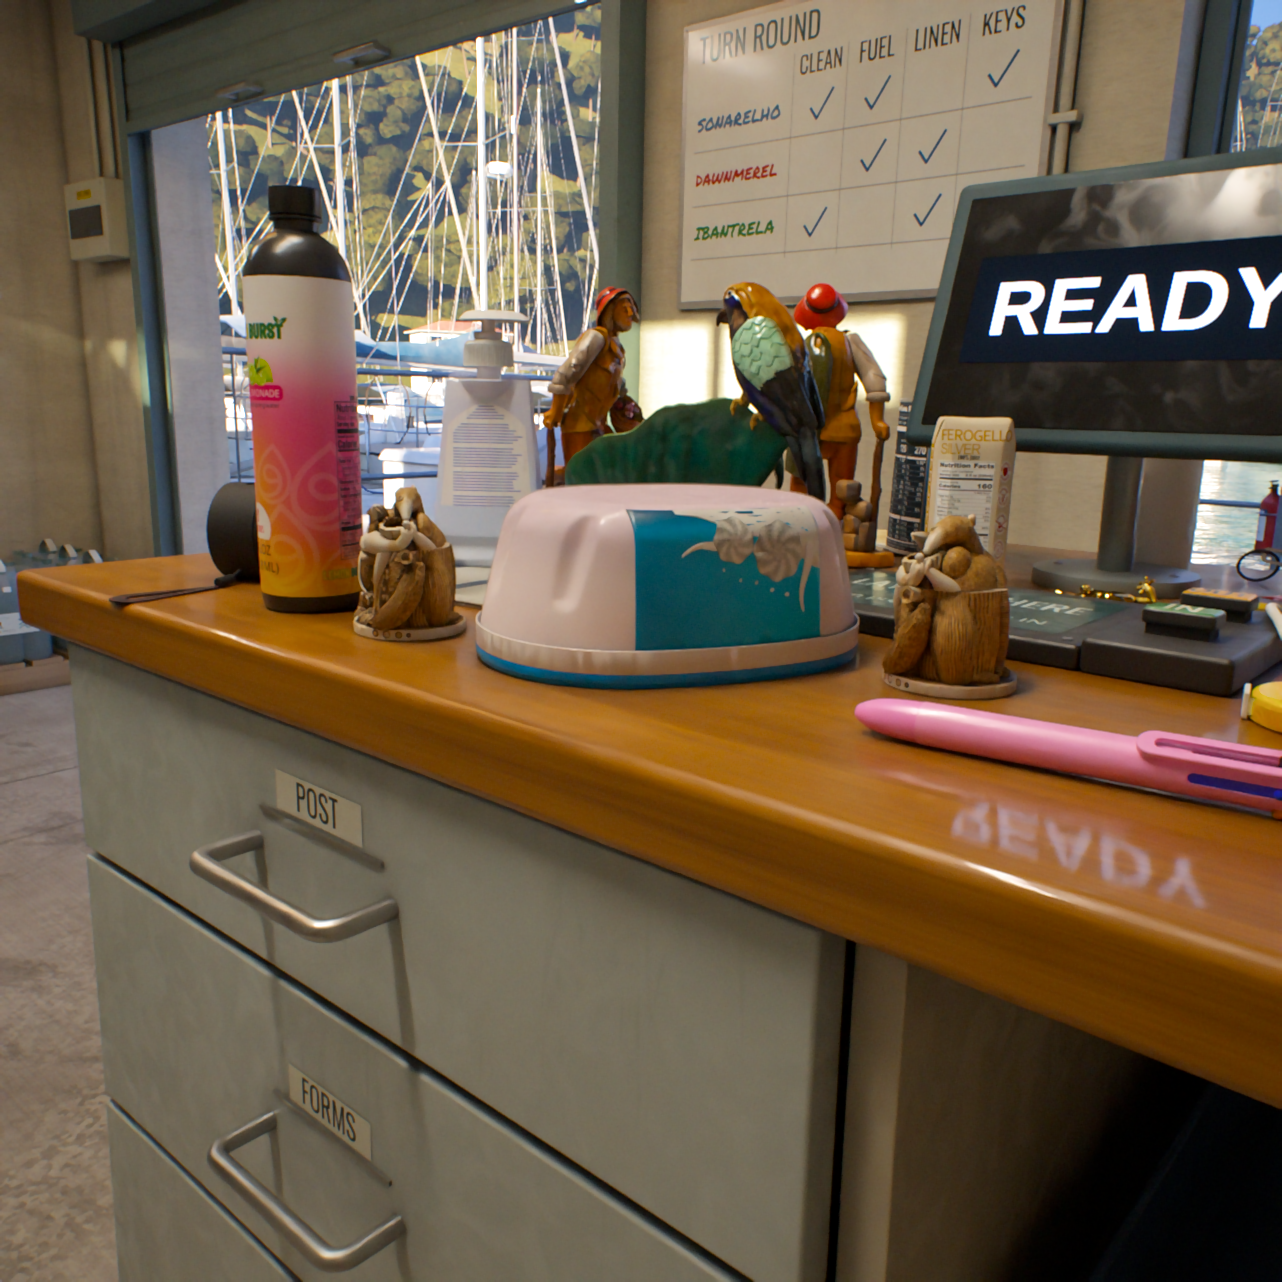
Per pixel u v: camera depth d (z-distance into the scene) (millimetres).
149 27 3524
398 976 482
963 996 367
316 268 533
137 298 3867
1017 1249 452
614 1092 398
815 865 309
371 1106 512
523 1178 442
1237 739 388
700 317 2383
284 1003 554
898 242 2042
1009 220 712
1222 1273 525
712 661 441
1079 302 674
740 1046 354
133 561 721
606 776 360
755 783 332
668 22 2328
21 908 2273
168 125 3587
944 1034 359
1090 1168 519
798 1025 337
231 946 588
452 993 457
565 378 789
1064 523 1929
